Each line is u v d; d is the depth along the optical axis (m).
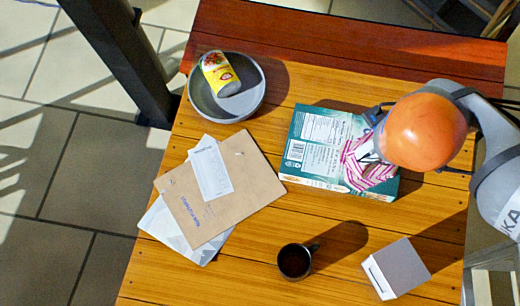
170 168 1.163
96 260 1.812
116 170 1.925
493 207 0.645
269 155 1.171
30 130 1.983
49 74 2.064
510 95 2.015
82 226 1.854
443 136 0.679
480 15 1.817
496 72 1.542
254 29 1.604
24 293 1.779
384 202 1.130
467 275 1.647
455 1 2.052
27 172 1.926
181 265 1.088
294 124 1.137
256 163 1.160
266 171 1.153
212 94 1.214
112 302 1.763
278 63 1.253
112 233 1.844
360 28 1.601
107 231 1.847
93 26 1.362
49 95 2.033
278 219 1.120
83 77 2.059
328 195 1.137
